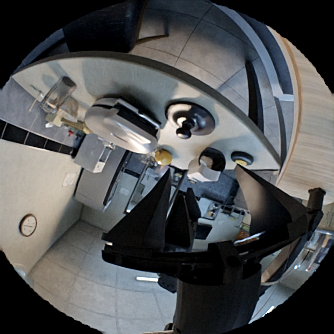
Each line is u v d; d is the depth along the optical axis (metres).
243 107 0.708
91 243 1.509
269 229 0.050
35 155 0.485
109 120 0.160
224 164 0.278
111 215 2.257
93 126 0.204
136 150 0.300
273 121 0.617
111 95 0.196
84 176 1.511
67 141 0.887
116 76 0.130
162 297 0.803
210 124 0.178
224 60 0.375
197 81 0.120
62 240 1.086
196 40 0.289
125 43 0.183
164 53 0.469
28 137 0.342
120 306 0.420
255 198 0.072
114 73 0.122
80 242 1.353
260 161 0.216
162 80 0.123
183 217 0.152
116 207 2.292
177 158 0.575
